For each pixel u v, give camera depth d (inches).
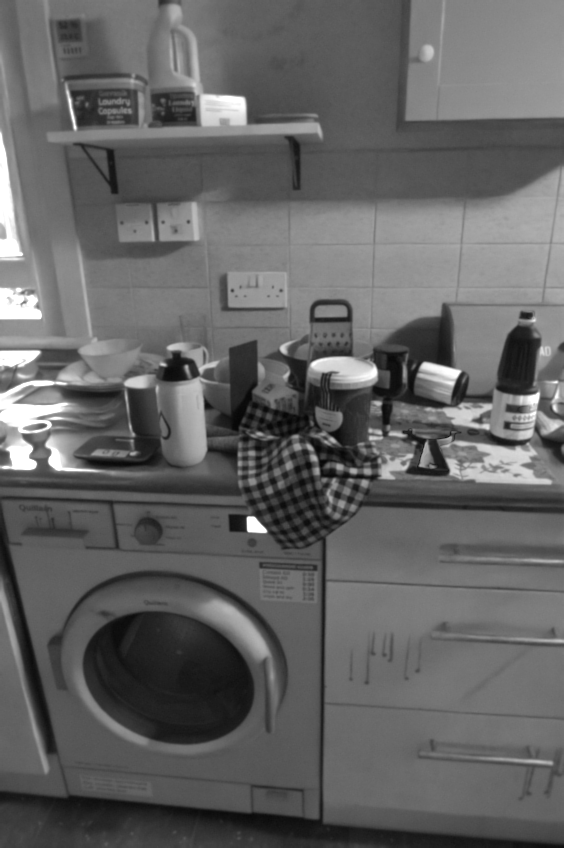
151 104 46.43
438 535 35.90
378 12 45.97
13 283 59.26
